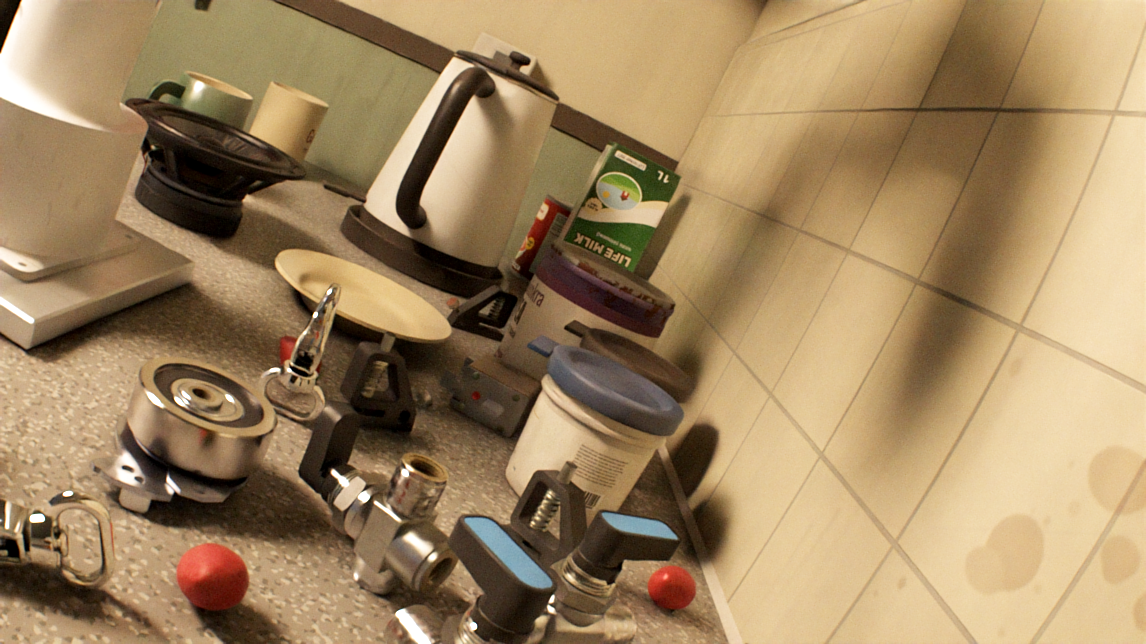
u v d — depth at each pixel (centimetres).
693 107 115.0
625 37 112.3
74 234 37.0
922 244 40.2
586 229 95.5
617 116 114.9
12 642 17.5
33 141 32.9
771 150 74.5
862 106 56.6
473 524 23.5
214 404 29.9
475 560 22.6
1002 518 25.7
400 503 29.0
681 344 74.5
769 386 51.5
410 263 78.9
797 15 90.9
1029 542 23.8
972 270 34.6
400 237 79.8
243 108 74.0
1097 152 28.1
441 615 30.7
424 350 60.8
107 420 30.5
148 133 55.1
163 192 58.0
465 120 78.6
